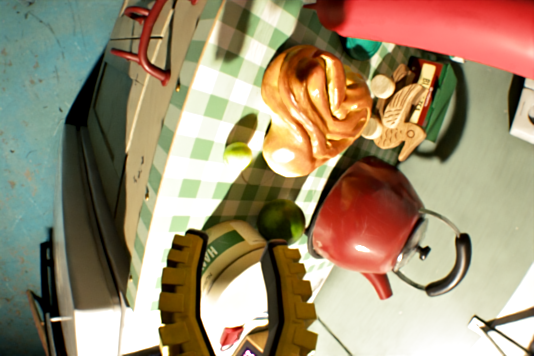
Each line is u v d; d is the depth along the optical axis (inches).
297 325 4.53
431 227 18.92
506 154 15.16
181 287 4.55
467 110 17.53
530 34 3.42
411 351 18.04
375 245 12.88
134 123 14.18
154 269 9.98
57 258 17.87
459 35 4.79
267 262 5.96
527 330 11.88
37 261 35.31
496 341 13.23
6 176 28.22
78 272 11.29
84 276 11.27
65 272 12.50
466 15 4.39
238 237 10.41
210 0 7.88
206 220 10.70
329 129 10.54
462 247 11.01
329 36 10.66
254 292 10.08
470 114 17.35
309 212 15.49
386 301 20.62
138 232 9.96
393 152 20.18
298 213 11.44
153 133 11.48
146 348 12.80
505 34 3.87
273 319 4.91
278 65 9.09
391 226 12.63
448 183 18.33
